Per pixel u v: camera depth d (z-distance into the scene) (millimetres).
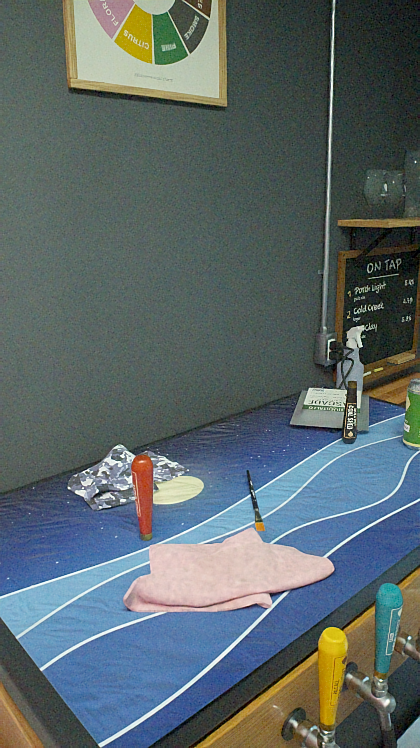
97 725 604
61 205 1189
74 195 1203
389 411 1522
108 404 1372
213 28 1341
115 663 691
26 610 785
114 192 1265
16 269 1153
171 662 691
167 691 648
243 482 1148
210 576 805
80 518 1022
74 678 668
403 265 2119
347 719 905
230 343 1605
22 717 690
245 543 858
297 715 768
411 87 1942
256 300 1640
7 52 1050
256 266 1612
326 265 1789
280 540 946
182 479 1165
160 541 949
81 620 765
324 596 806
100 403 1356
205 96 1356
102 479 1105
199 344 1528
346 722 905
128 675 672
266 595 791
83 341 1291
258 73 1471
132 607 778
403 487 1113
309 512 1030
